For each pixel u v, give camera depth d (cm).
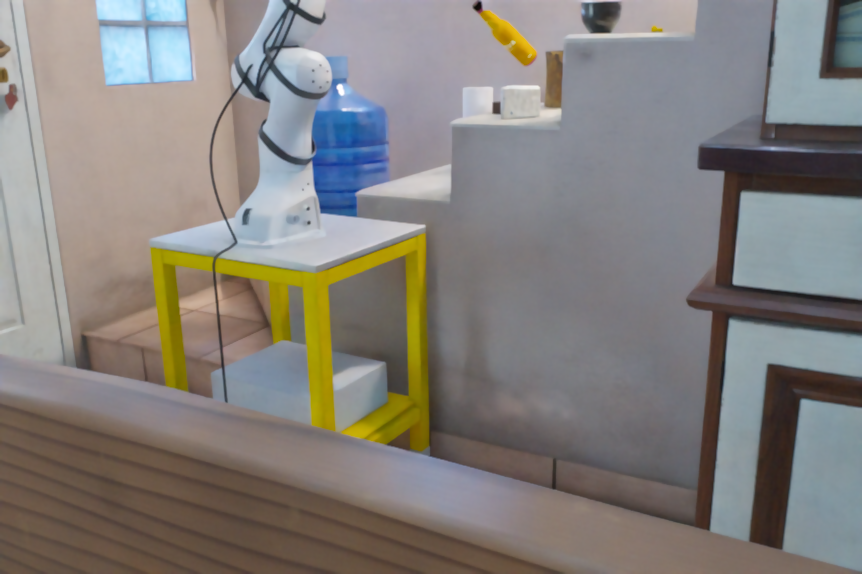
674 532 19.4
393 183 213.0
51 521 26.2
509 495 20.8
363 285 211.2
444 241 196.5
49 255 253.0
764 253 117.3
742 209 117.2
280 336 214.7
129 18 269.7
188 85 294.5
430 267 200.2
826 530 123.5
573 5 244.1
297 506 21.3
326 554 21.1
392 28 274.3
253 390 183.0
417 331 191.1
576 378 189.1
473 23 260.3
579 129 173.9
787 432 123.0
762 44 153.2
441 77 270.4
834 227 112.1
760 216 116.3
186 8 290.5
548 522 19.6
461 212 192.3
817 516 123.6
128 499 24.3
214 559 23.1
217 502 22.6
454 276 197.6
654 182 169.2
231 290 309.3
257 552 22.3
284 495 21.5
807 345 117.7
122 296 280.0
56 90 248.4
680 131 164.2
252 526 22.2
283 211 171.1
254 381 183.9
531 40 252.9
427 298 202.9
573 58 170.6
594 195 176.0
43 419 25.5
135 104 274.9
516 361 195.5
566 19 246.1
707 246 167.5
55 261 254.9
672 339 176.0
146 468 23.7
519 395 197.5
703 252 168.1
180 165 295.8
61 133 251.7
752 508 127.9
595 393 187.8
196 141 301.2
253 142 314.5
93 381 27.5
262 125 172.8
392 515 20.0
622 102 168.2
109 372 267.5
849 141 113.2
